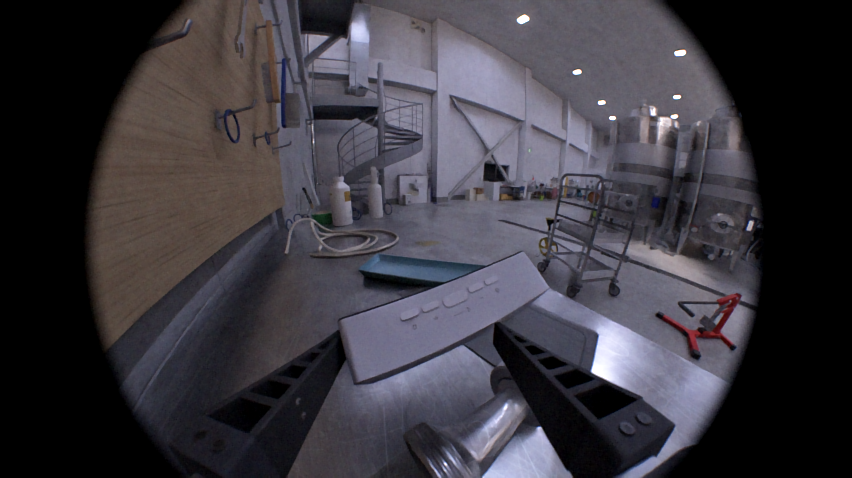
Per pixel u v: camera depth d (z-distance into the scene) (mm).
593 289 1672
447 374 181
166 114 112
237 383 137
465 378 175
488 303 107
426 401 152
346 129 5626
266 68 355
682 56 2986
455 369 187
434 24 5340
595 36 4321
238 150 323
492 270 121
